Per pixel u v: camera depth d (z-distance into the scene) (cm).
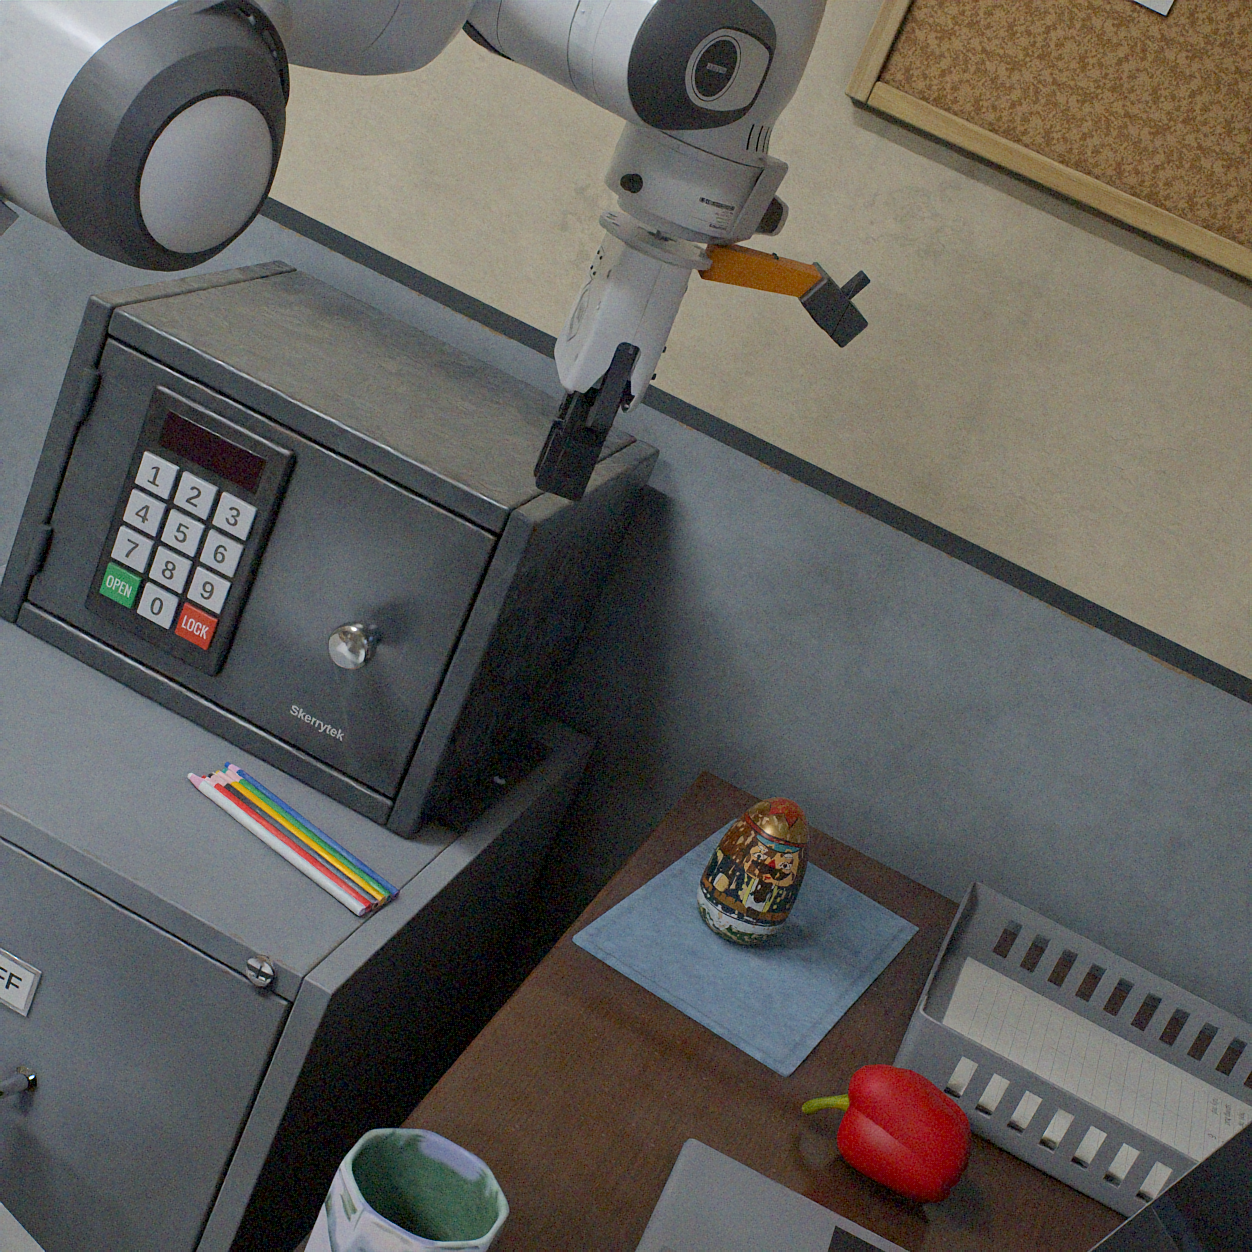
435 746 152.9
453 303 180.3
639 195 123.8
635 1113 130.1
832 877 170.9
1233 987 173.8
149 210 82.9
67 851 138.1
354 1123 163.0
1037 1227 136.3
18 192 85.9
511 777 170.9
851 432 172.3
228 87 82.9
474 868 159.4
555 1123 125.8
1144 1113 153.0
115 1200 144.1
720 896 151.7
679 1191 121.8
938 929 170.5
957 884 179.1
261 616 154.9
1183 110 157.1
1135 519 166.9
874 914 167.8
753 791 182.8
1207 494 164.7
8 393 196.3
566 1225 117.5
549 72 118.5
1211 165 157.5
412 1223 104.9
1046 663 171.9
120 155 81.3
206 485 152.1
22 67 82.9
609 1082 132.0
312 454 150.3
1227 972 173.6
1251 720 167.9
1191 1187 117.2
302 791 156.3
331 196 181.4
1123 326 163.5
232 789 151.0
